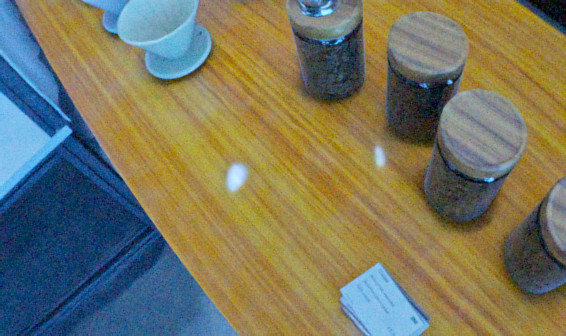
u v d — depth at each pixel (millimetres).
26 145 813
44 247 1600
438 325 431
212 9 689
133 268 1496
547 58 540
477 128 368
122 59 680
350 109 562
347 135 547
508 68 545
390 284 439
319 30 448
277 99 589
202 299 1406
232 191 543
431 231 476
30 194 1724
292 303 472
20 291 1536
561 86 518
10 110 869
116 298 1458
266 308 475
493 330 415
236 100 600
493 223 465
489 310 425
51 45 741
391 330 418
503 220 463
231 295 488
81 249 1566
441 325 430
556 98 512
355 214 502
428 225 480
